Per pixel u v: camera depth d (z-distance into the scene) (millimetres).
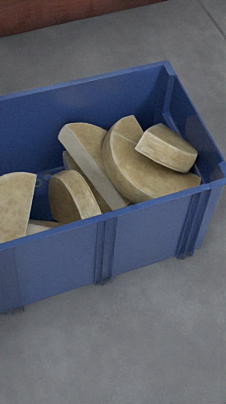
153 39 1096
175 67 1054
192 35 1112
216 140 958
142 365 725
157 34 1105
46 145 847
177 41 1098
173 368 726
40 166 876
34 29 1080
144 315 765
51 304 763
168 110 860
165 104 849
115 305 770
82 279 764
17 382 700
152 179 738
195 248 826
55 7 1064
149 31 1108
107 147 744
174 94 825
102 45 1074
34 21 1067
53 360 719
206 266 816
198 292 791
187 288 793
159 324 759
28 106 777
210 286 798
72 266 726
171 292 787
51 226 757
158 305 775
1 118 774
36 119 800
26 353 722
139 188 720
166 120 855
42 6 1050
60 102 794
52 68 1027
